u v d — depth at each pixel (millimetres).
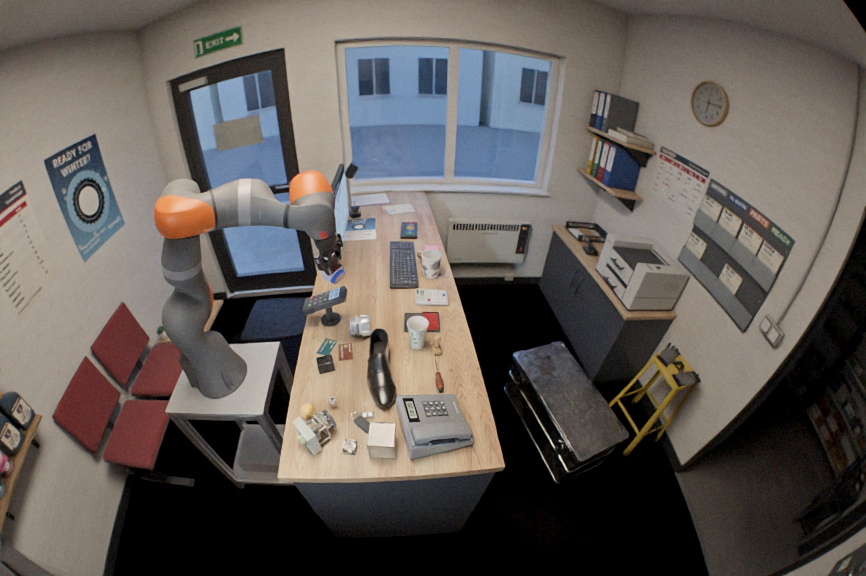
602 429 1626
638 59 1462
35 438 931
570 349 2546
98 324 1518
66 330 1238
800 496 1196
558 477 1733
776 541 1058
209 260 2774
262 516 1645
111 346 1574
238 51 1572
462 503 1166
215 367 1153
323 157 2251
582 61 1689
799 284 751
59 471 1056
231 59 1606
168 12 1151
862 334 885
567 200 2560
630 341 1903
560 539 1518
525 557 1471
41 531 798
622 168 1879
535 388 1853
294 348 2592
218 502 1678
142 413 1588
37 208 921
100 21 732
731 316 1246
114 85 1234
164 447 1909
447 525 1406
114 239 1625
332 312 1350
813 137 432
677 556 1288
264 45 1579
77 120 1031
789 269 816
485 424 1020
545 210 2636
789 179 684
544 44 1635
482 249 2799
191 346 1025
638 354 2009
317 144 2173
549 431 1780
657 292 1663
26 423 830
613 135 1751
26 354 932
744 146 912
